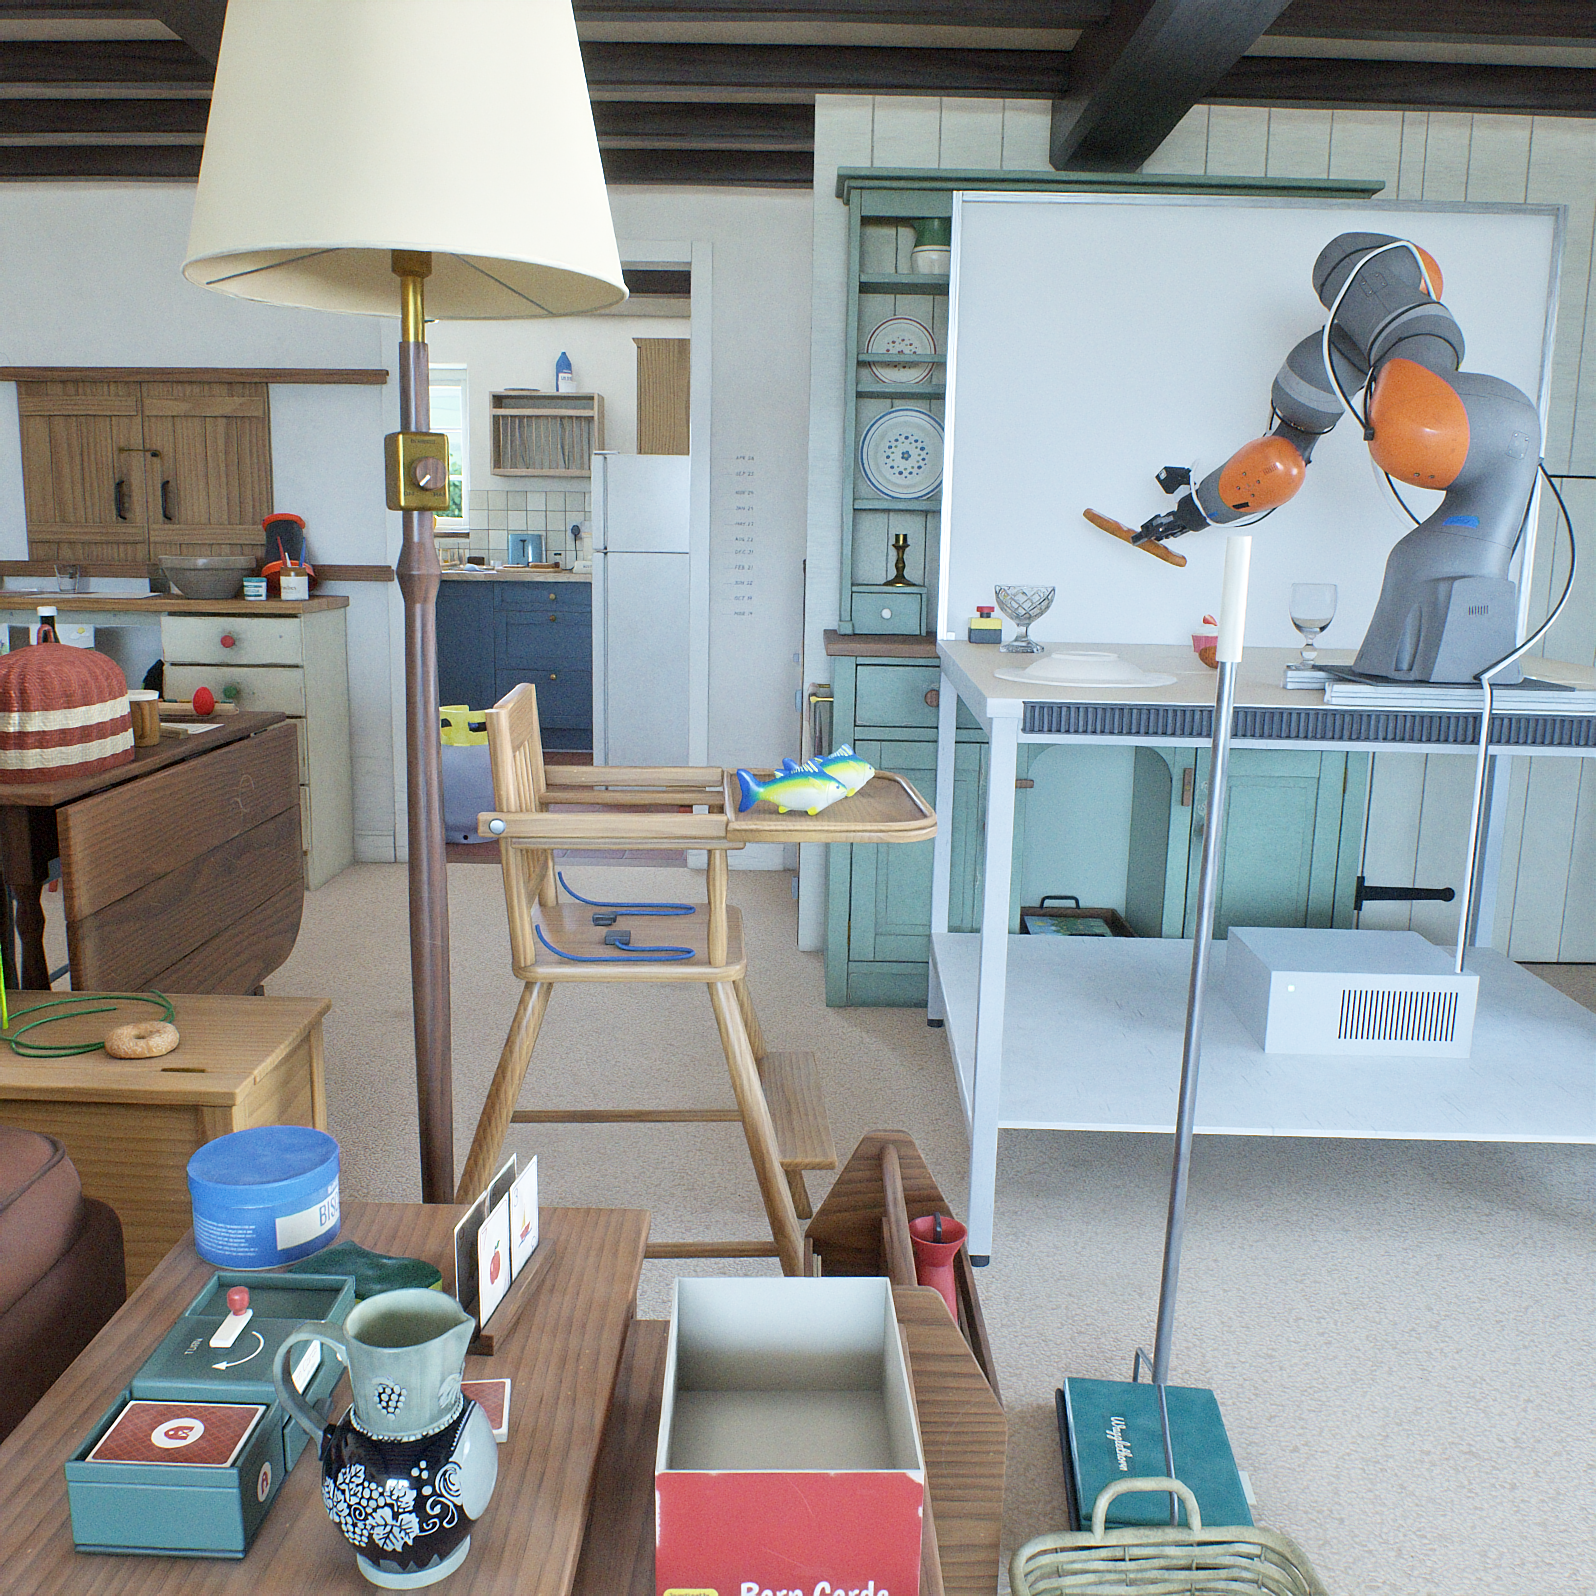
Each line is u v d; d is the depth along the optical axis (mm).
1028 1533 1608
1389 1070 2433
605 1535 969
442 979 1464
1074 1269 2203
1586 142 3462
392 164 1151
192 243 1233
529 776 2004
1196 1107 2262
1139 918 3656
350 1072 2943
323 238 1148
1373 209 2950
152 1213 1738
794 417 4524
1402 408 2009
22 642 4676
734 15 2807
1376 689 2018
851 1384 1134
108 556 4591
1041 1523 1625
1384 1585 1529
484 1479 810
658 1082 2927
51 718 2094
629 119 3681
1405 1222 2369
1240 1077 2392
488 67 1183
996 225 3000
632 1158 2568
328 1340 806
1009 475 3095
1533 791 3769
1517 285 2980
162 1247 1747
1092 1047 2523
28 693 2072
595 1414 975
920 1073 3003
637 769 2115
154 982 2305
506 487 7526
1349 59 3213
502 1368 1027
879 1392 1134
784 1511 887
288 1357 822
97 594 4350
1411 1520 1634
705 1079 2948
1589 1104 2293
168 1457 824
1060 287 3018
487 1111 1822
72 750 2129
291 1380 825
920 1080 2964
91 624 4285
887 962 3394
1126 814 3772
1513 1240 2309
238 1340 927
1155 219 2985
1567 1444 1775
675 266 4480
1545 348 2985
